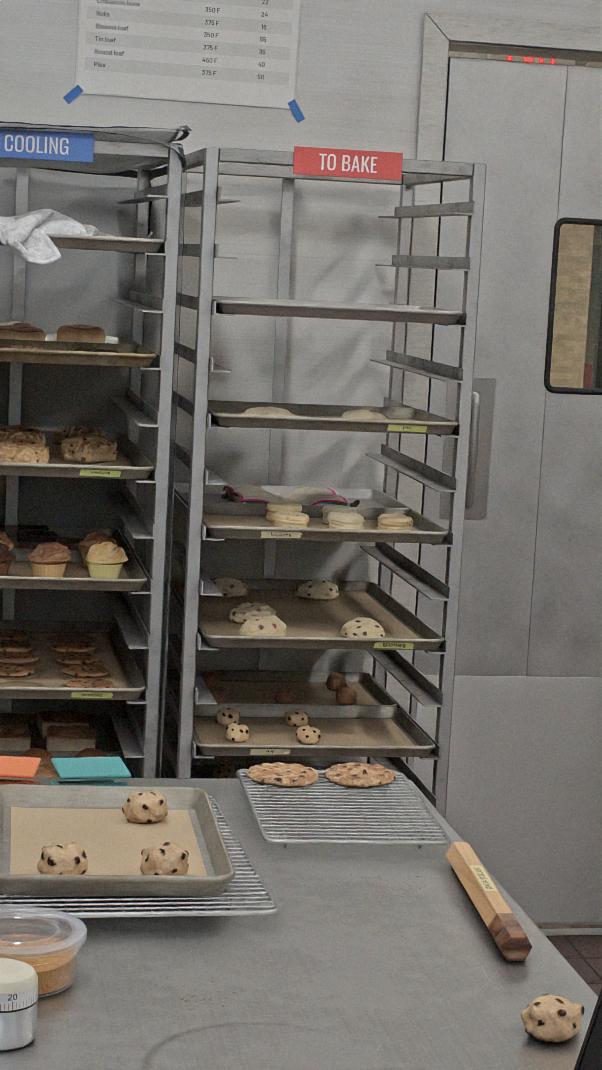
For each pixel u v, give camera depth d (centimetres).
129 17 415.0
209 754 369.5
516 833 463.4
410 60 426.6
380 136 427.9
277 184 425.6
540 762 461.9
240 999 174.3
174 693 409.3
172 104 419.3
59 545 366.4
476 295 368.1
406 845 223.3
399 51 425.9
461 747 458.0
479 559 452.3
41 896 193.1
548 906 467.5
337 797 234.4
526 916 200.9
